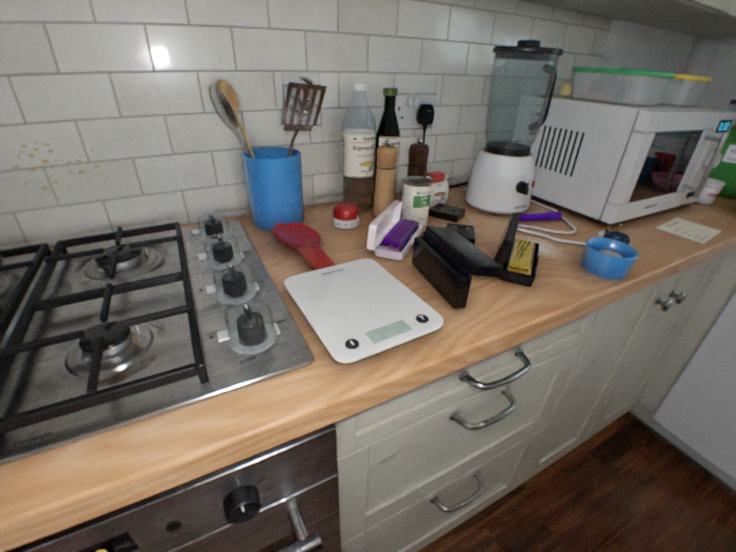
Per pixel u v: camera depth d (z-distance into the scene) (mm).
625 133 765
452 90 970
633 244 780
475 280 628
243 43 698
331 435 444
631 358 1010
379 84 867
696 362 1144
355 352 435
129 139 684
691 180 946
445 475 755
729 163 1081
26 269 609
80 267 619
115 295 548
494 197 882
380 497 675
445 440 688
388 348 450
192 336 431
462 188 1100
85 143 654
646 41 1250
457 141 1059
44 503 289
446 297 560
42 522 289
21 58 557
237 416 374
